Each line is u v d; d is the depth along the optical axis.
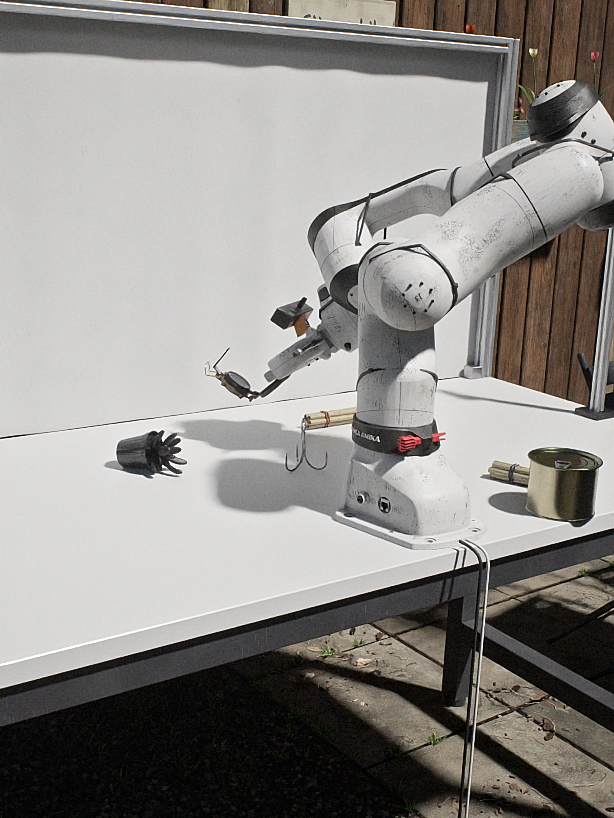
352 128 2.141
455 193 1.664
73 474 1.714
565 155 1.470
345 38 2.043
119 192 1.901
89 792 2.253
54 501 1.595
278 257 2.113
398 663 2.829
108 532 1.488
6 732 2.464
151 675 1.252
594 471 1.591
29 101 1.777
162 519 1.543
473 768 2.385
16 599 1.278
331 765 2.389
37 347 1.883
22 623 1.220
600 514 1.633
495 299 2.420
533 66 3.295
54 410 1.926
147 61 1.873
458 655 2.586
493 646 2.481
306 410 2.134
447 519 1.499
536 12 3.375
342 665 2.807
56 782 2.273
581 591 3.308
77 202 1.861
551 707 2.647
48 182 1.825
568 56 3.500
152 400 2.034
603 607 2.816
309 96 2.070
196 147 1.961
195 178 1.974
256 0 2.800
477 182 1.647
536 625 3.072
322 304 1.848
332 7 2.918
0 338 1.845
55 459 1.782
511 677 2.781
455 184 1.670
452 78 2.253
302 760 2.364
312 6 2.881
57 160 1.824
